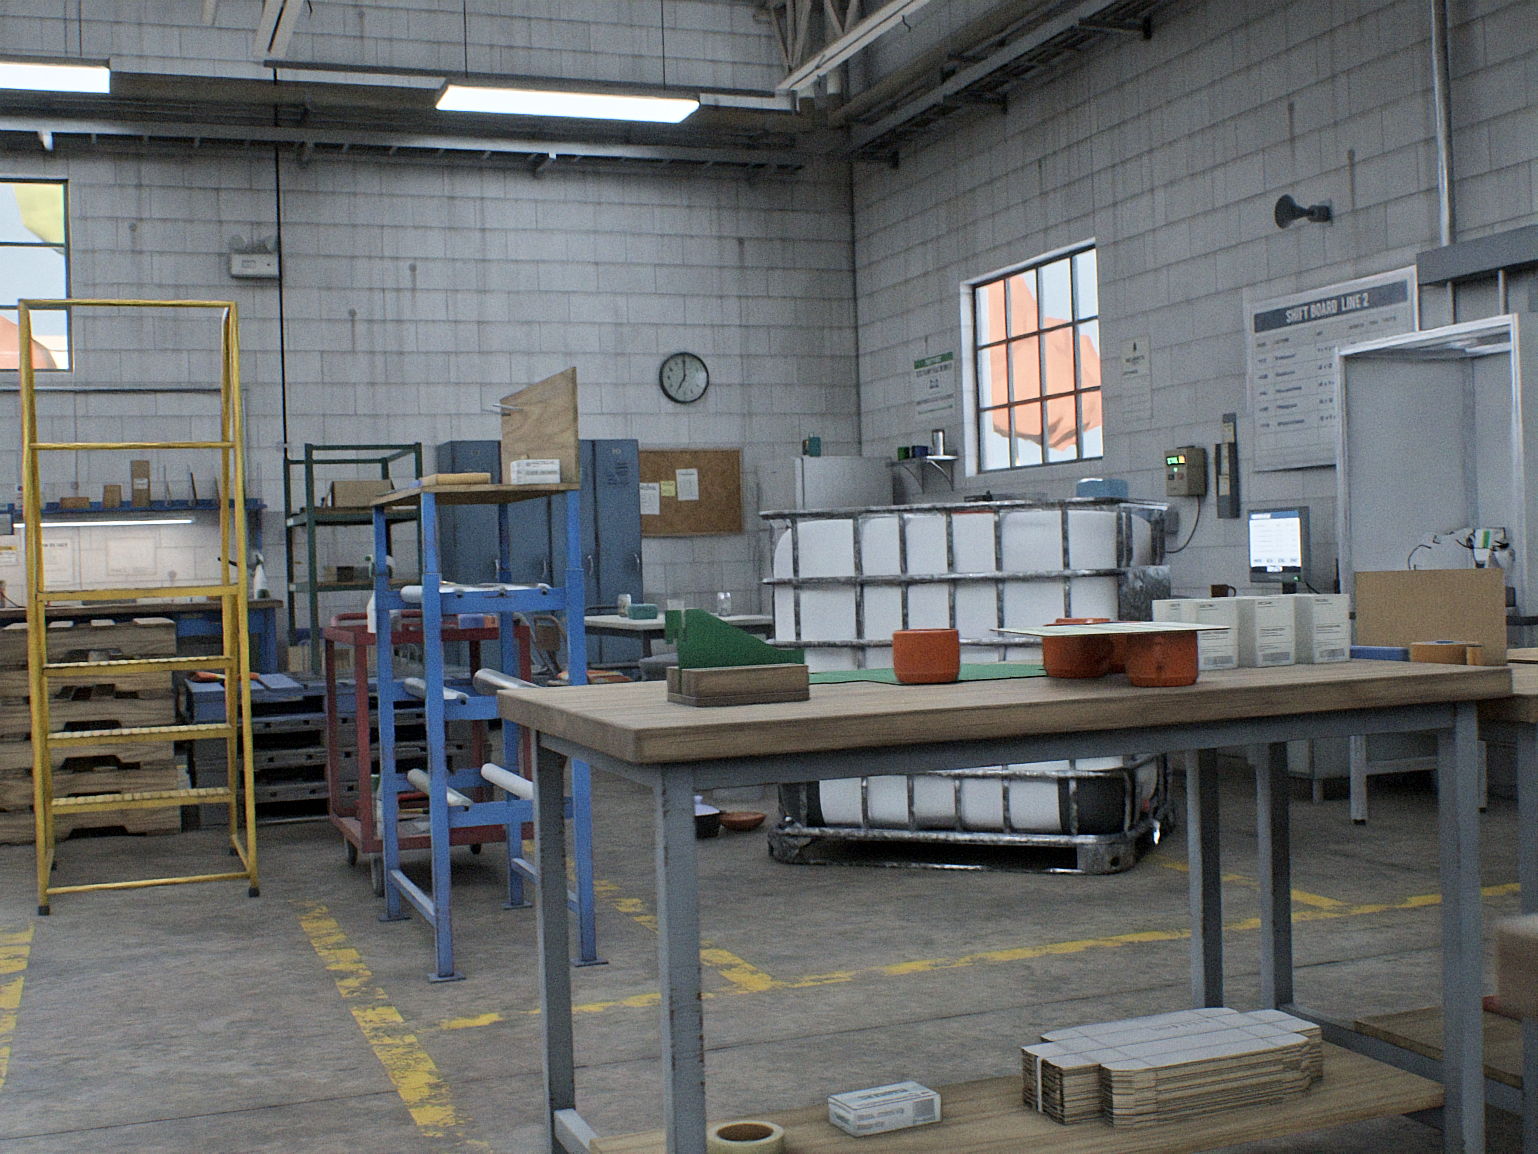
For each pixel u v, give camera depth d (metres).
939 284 11.231
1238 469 8.348
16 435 10.513
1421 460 6.455
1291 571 7.613
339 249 11.199
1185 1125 2.446
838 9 11.892
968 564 5.685
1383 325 7.336
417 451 9.521
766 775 2.123
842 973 4.347
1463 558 6.514
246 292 10.994
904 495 11.827
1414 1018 2.942
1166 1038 2.591
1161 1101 2.454
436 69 11.421
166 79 10.824
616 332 11.846
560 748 2.550
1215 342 8.483
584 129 11.772
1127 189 9.155
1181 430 8.778
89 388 10.640
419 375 11.377
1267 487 8.143
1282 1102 2.527
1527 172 6.570
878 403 12.168
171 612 10.743
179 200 10.851
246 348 10.993
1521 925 0.760
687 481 12.002
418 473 9.523
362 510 9.426
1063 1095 2.466
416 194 11.374
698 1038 2.085
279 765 7.191
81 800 6.193
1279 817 3.149
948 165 11.054
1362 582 3.117
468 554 11.008
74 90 9.873
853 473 11.633
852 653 5.847
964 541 5.697
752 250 12.194
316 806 7.695
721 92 11.989
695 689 2.295
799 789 5.931
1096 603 5.550
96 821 6.953
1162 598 6.131
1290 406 7.937
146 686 7.026
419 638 5.542
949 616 5.690
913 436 11.666
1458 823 2.491
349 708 7.307
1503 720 2.552
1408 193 7.185
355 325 11.233
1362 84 7.419
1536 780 2.545
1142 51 8.972
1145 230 9.013
